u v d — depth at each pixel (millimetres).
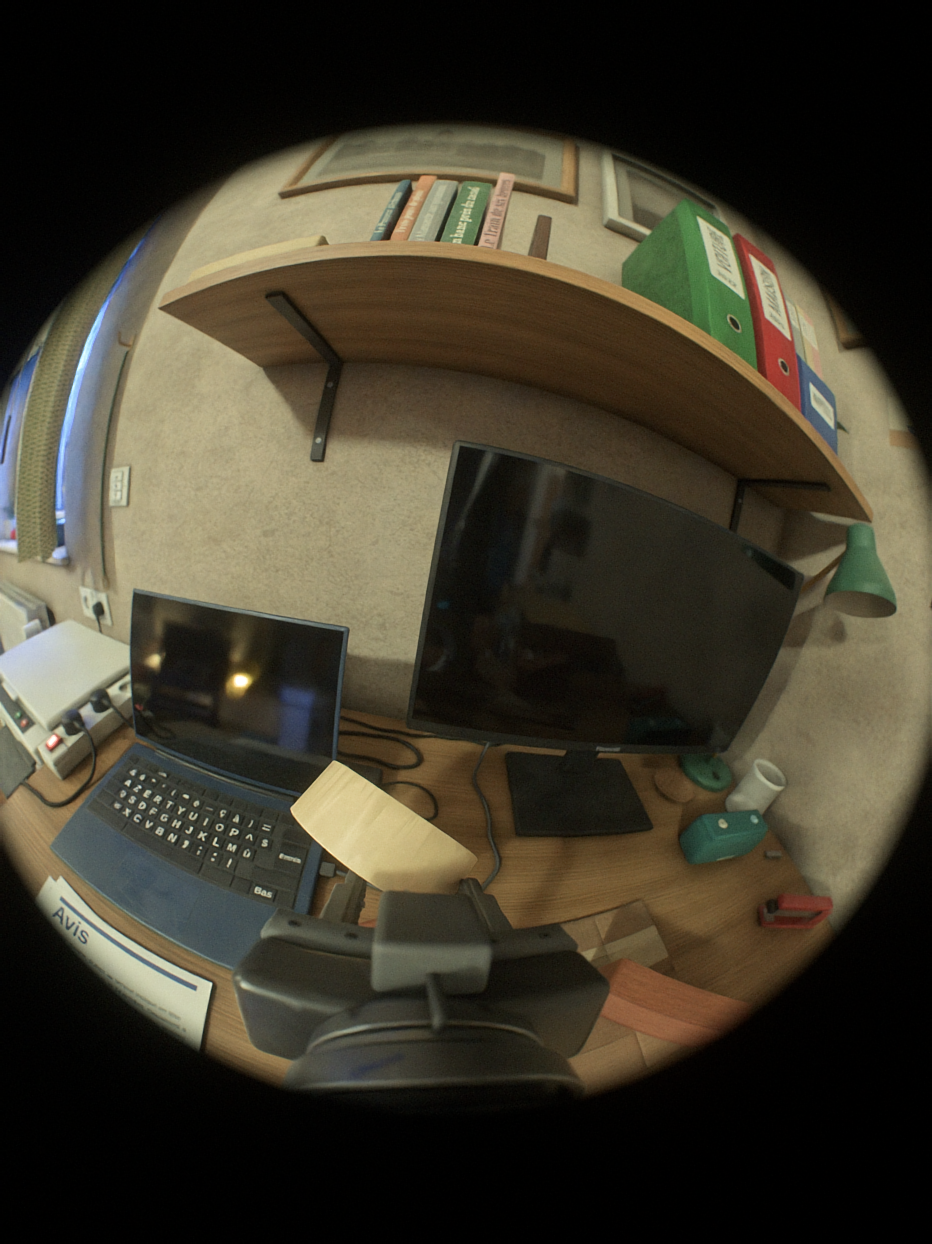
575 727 353
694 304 142
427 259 132
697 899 210
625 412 345
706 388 197
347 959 55
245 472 401
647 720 348
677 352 167
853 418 152
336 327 244
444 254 128
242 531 434
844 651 245
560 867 287
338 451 397
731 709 342
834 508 229
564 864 292
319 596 472
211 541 438
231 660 293
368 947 64
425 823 152
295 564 454
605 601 300
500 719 352
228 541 439
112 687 319
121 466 373
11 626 380
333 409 374
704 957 128
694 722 350
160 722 284
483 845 314
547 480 264
